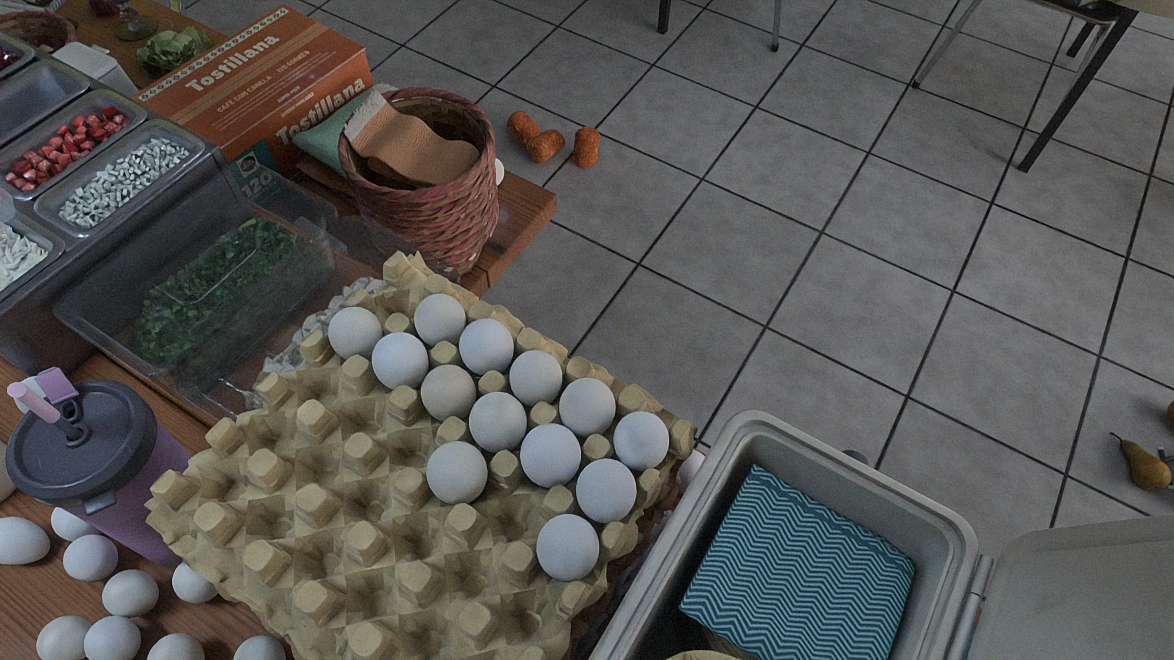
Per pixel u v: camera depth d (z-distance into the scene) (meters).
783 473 0.605
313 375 0.613
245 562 0.500
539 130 2.380
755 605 0.533
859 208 2.308
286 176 1.220
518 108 2.523
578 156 2.351
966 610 0.507
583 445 0.552
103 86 0.941
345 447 0.547
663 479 0.563
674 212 2.282
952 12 2.878
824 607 0.538
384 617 0.504
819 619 0.533
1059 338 2.060
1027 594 0.473
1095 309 2.117
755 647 0.516
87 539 0.703
